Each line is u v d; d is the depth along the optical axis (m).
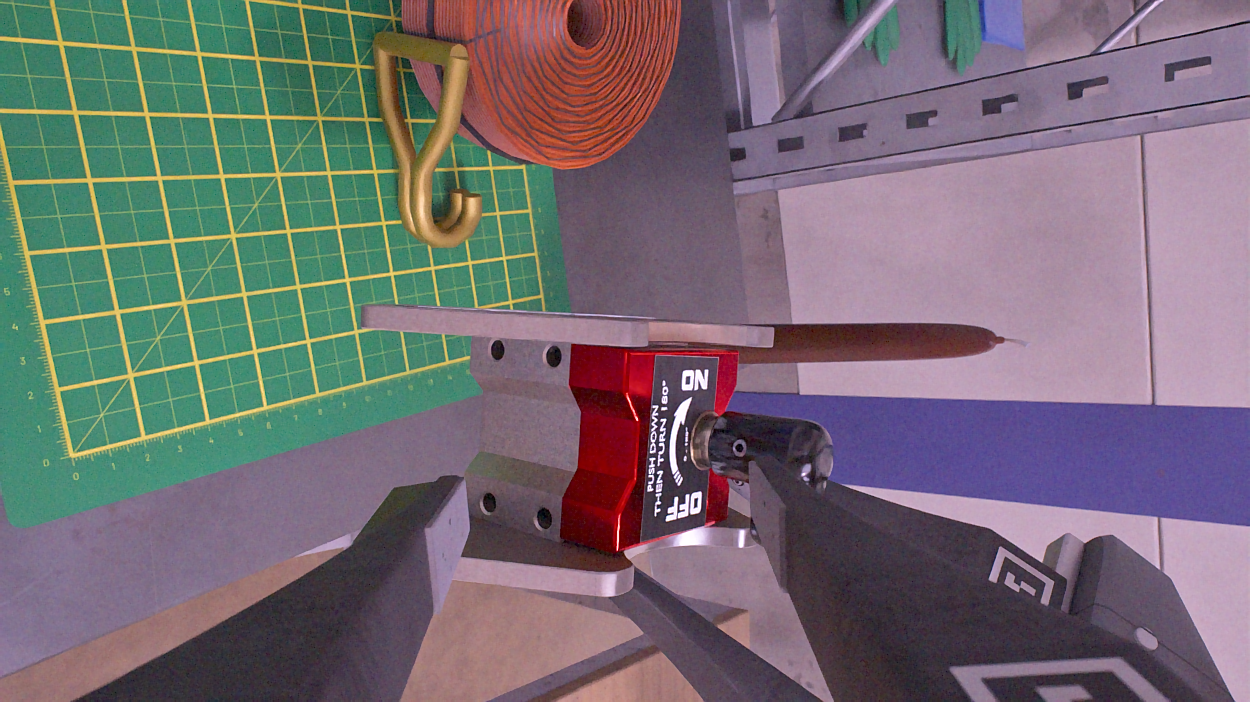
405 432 0.429
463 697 1.584
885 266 1.490
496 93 0.396
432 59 0.375
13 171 0.300
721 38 0.665
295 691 0.078
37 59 0.306
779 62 1.541
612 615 1.910
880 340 0.408
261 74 0.370
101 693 0.079
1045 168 1.295
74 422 0.314
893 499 1.571
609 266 0.550
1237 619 1.252
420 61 0.407
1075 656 0.076
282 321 0.377
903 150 0.578
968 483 1.471
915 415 1.509
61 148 0.312
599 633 1.876
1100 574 0.212
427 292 0.437
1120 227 1.246
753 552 1.810
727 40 0.662
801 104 0.639
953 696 0.071
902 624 0.084
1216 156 1.156
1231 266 1.170
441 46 0.369
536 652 1.728
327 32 0.395
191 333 0.347
